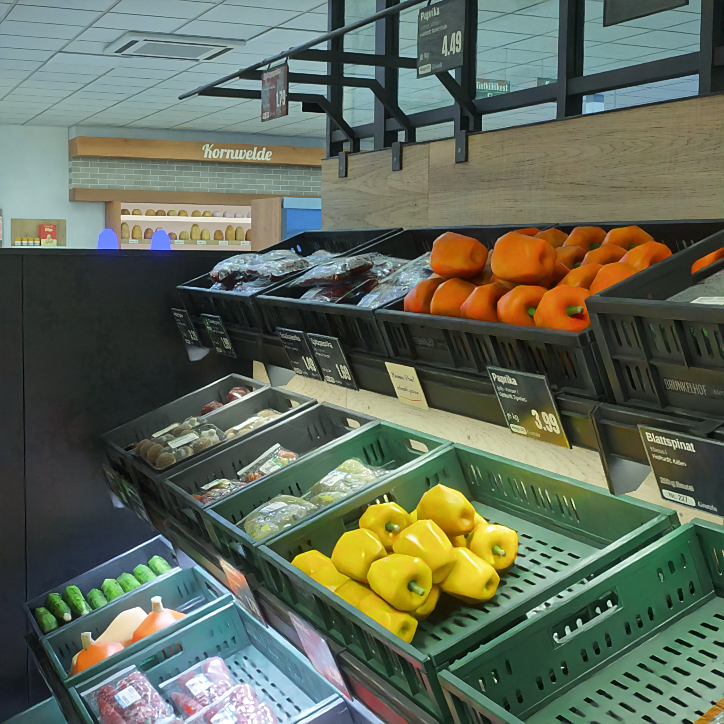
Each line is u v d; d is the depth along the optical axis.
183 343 3.370
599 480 1.828
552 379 1.603
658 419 1.370
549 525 1.896
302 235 3.287
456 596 1.748
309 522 2.002
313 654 1.800
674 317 1.286
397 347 2.030
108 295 3.273
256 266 2.780
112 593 3.006
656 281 1.459
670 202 1.962
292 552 1.993
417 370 1.928
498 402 1.708
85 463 3.288
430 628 1.739
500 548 1.796
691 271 1.479
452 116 2.685
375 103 3.047
